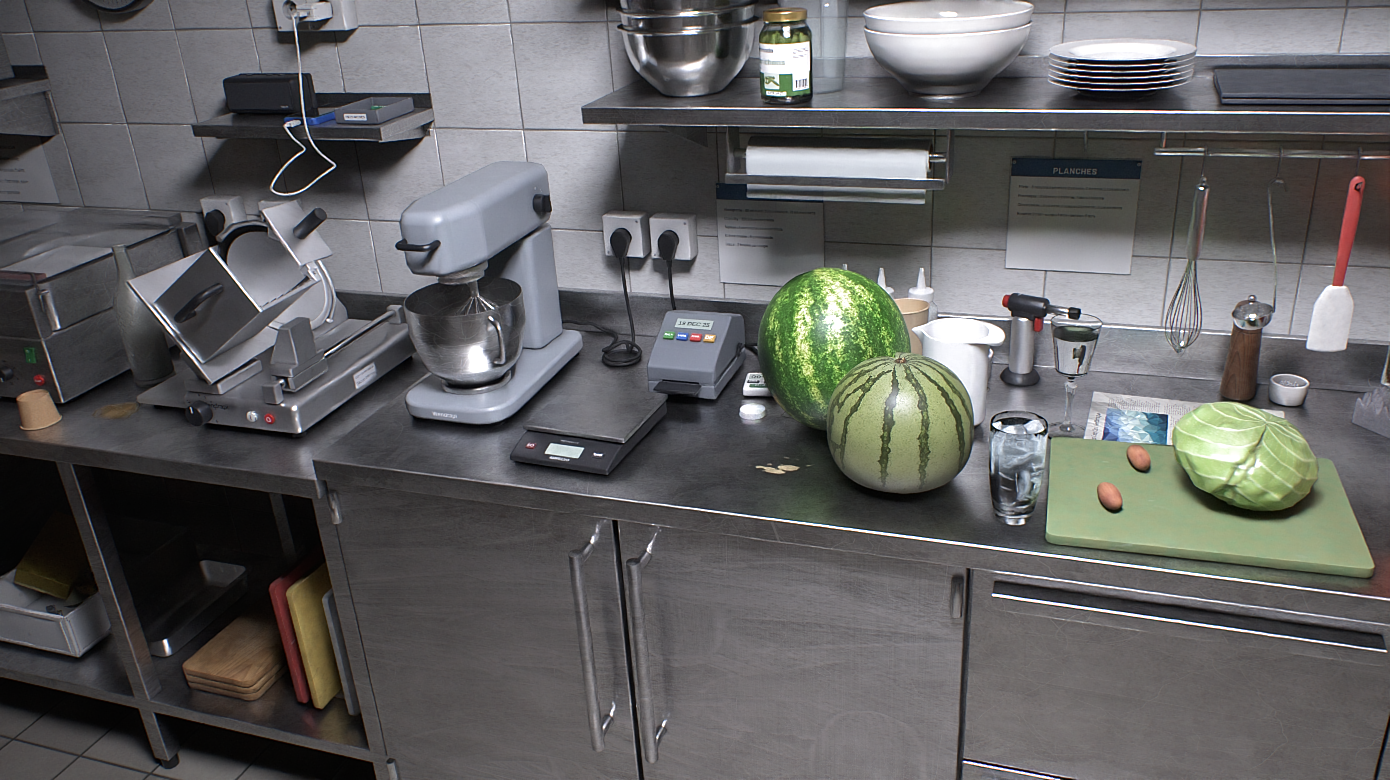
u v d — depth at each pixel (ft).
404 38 7.356
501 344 6.260
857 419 5.315
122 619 7.711
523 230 6.704
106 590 7.626
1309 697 4.898
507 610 6.297
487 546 6.146
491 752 6.842
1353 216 5.255
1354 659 4.639
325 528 6.664
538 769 6.763
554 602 6.153
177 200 8.565
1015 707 5.431
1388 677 4.740
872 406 5.280
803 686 5.815
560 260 7.661
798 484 5.664
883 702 5.685
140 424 7.101
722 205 7.086
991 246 6.639
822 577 5.491
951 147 5.806
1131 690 5.179
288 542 9.354
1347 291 5.411
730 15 5.910
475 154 7.538
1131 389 6.433
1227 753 5.148
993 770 5.632
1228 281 6.279
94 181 8.765
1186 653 5.007
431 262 6.098
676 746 6.299
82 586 9.094
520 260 6.912
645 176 7.193
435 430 6.473
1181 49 5.482
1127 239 6.354
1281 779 5.111
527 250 6.888
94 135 8.571
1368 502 5.205
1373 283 6.037
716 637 5.873
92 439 6.940
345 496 6.349
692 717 6.166
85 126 8.564
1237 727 5.076
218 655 8.147
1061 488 5.384
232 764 8.305
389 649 6.761
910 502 5.442
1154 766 5.308
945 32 5.392
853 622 5.541
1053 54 5.716
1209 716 5.100
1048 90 5.787
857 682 5.687
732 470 5.836
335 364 7.172
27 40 8.405
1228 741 5.121
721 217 7.122
